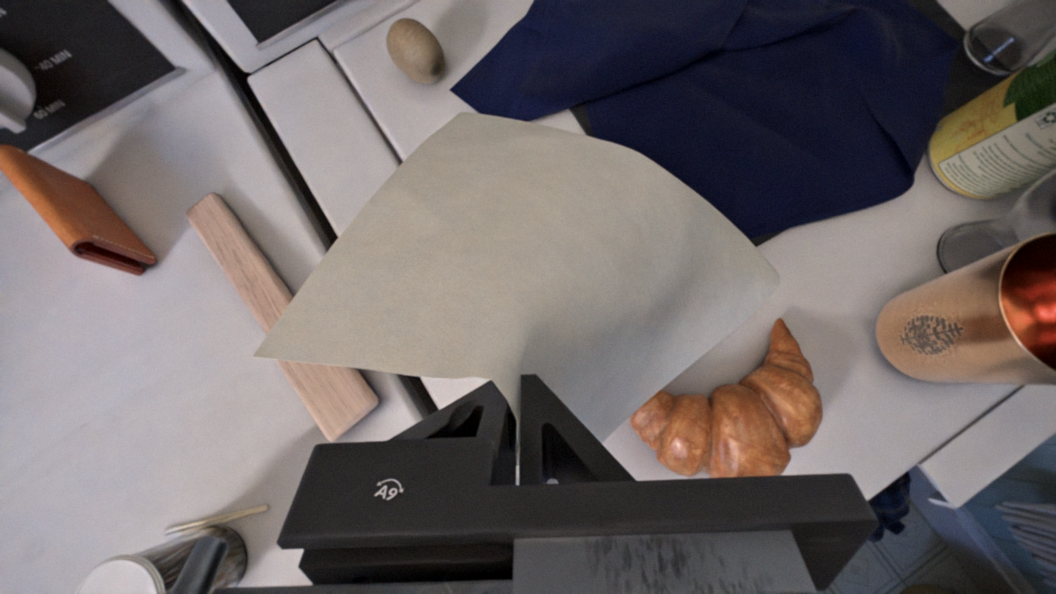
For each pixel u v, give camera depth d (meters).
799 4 0.411
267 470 0.358
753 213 0.368
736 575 0.065
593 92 0.388
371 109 0.415
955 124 0.352
